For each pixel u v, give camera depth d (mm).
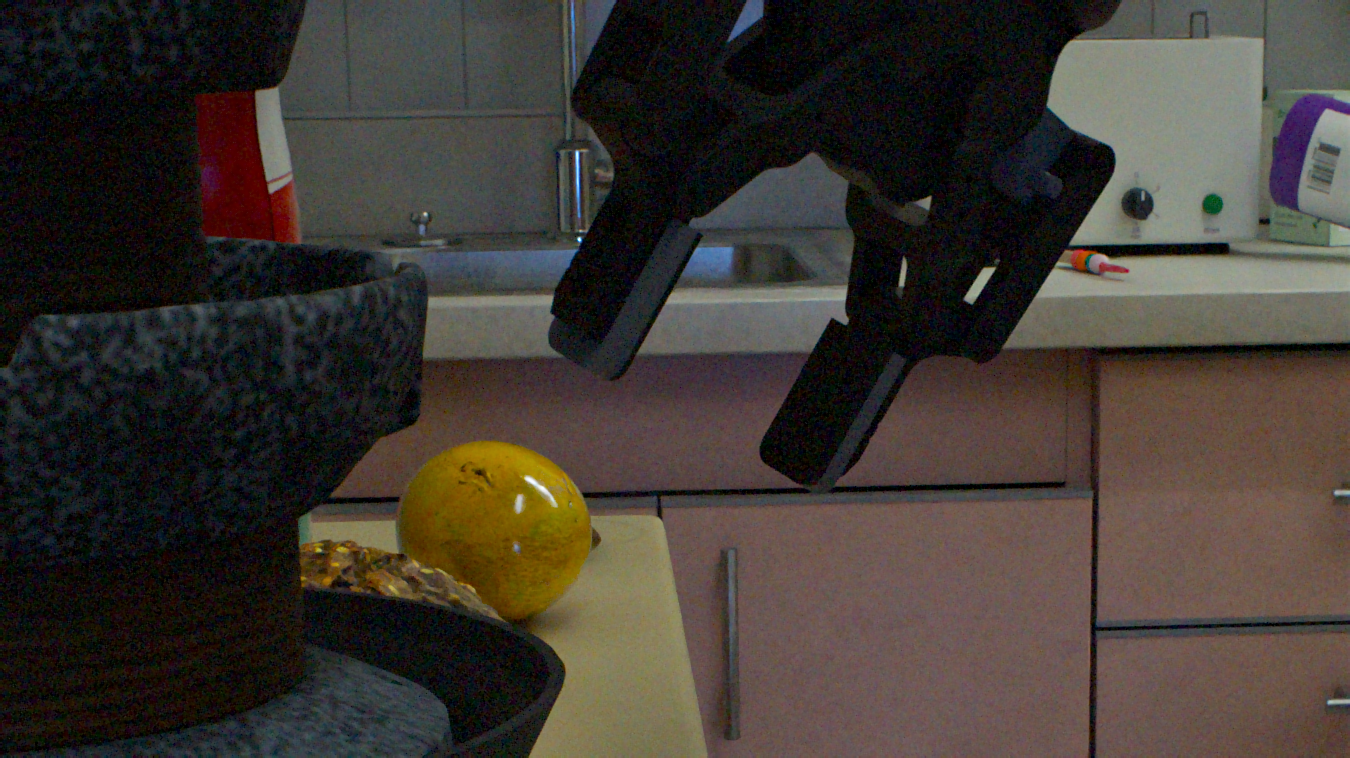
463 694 607
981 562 2170
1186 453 2163
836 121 654
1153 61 2339
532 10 2621
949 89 676
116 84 491
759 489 2221
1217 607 2193
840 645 2177
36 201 503
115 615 510
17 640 503
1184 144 2356
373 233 2645
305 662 566
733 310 2090
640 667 918
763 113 647
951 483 2173
